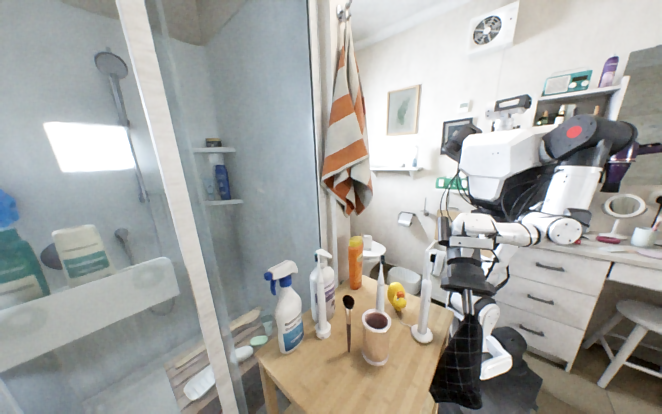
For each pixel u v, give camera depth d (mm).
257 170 1117
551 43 1248
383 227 2319
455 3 1482
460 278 548
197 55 1193
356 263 784
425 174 1895
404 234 2170
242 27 921
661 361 1250
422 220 2011
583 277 1094
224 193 1310
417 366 521
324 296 589
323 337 608
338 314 703
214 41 1103
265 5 798
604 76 1053
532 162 661
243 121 1096
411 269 2210
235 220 1470
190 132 1224
